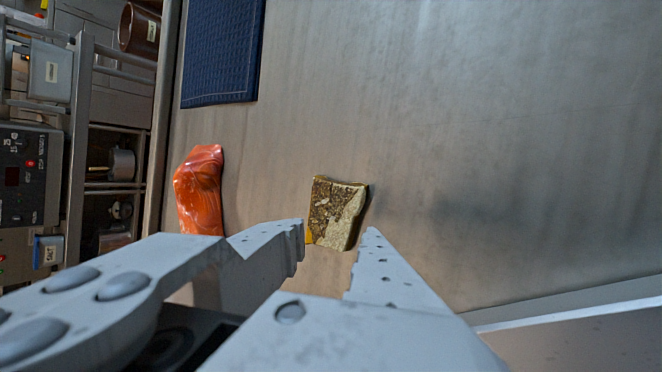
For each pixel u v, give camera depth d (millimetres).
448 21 114
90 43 940
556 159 90
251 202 201
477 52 106
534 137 94
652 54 77
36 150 905
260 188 194
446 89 113
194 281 53
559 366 75
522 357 80
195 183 217
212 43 242
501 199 100
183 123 283
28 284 2349
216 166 224
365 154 138
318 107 160
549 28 92
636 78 79
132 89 2302
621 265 80
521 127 96
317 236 148
